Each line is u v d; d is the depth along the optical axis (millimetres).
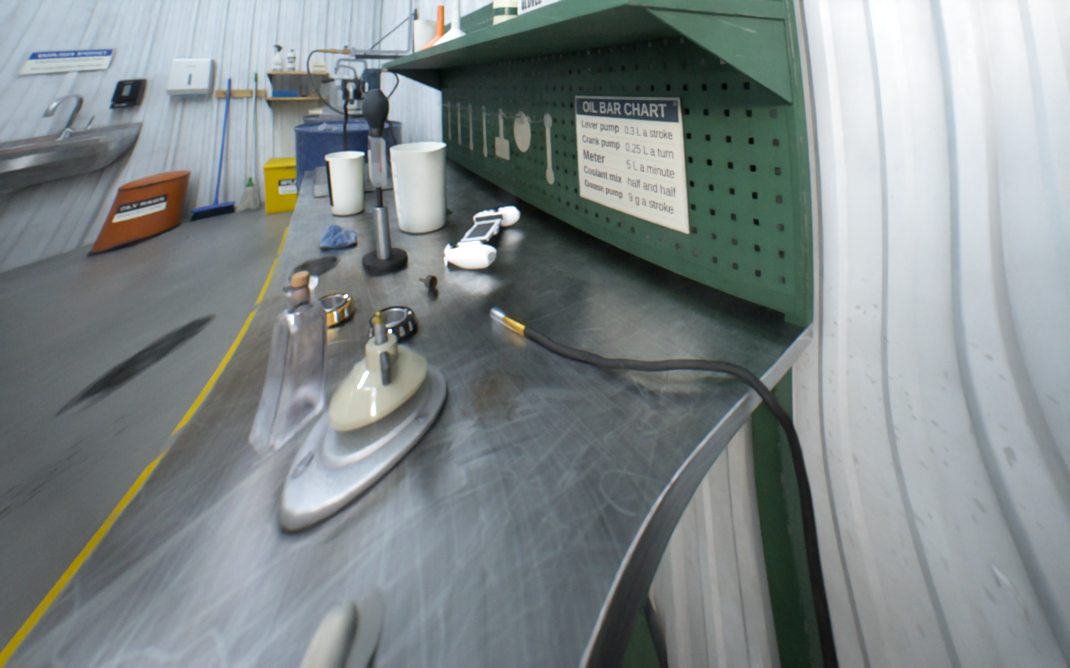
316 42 3628
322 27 3697
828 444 393
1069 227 270
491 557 211
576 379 356
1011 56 327
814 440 411
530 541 215
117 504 966
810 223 447
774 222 464
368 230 763
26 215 2264
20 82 2309
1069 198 272
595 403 319
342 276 543
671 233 593
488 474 249
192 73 2694
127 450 1069
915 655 344
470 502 234
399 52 2314
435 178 827
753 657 454
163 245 2179
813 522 286
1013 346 287
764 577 448
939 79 382
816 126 484
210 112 2820
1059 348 273
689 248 562
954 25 361
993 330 290
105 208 2396
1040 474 272
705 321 461
